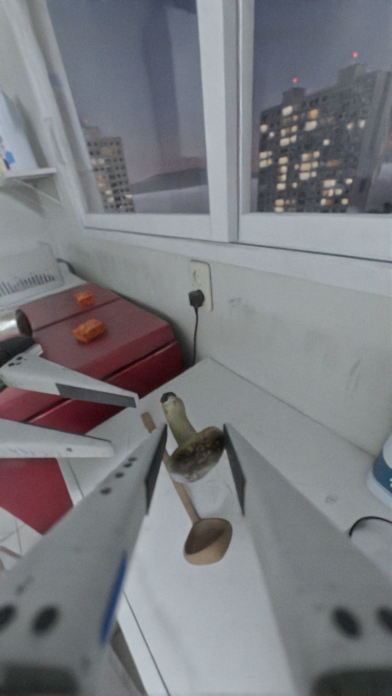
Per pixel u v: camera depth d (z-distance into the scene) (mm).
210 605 307
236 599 309
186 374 686
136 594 323
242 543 357
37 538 1039
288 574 53
